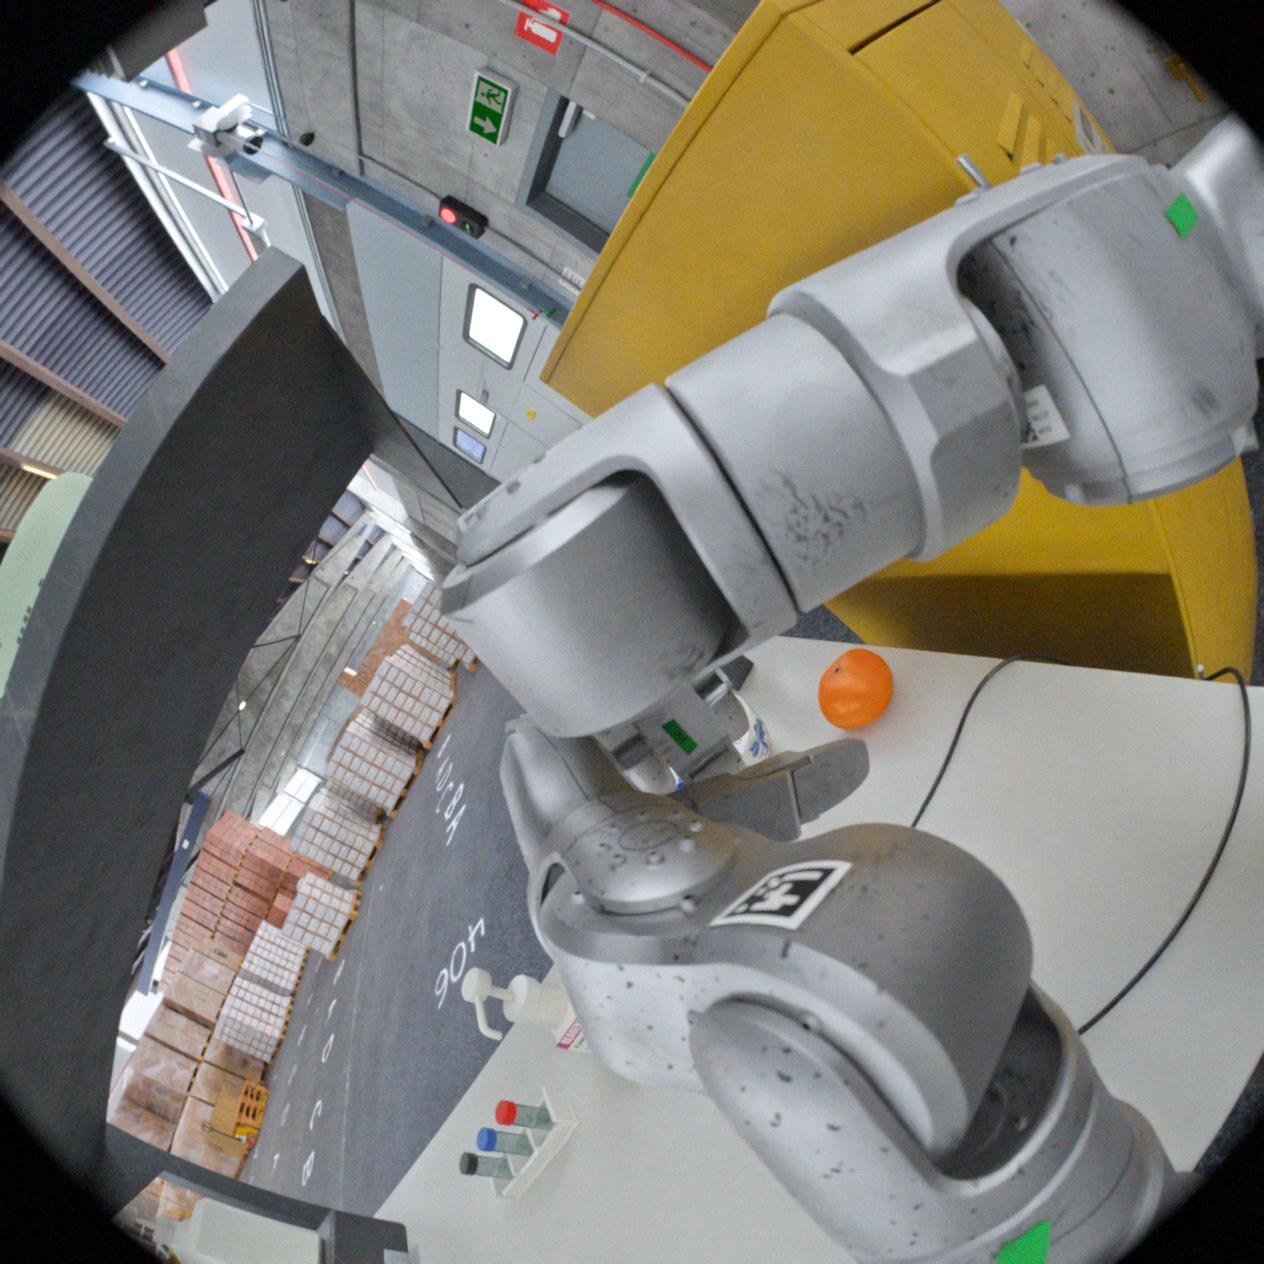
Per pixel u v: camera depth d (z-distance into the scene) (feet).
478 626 0.310
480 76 4.296
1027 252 0.203
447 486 1.550
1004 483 0.256
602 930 0.288
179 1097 20.541
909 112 0.436
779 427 0.257
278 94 5.048
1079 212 0.167
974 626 1.593
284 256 0.520
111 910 0.854
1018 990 0.186
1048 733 0.877
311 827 27.438
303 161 6.727
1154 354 0.182
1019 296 0.226
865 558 0.295
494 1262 0.936
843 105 0.461
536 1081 1.493
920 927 0.194
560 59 2.987
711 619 0.339
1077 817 0.732
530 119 5.015
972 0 0.619
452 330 11.479
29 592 0.599
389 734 34.084
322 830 27.724
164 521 0.586
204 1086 22.541
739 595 0.289
